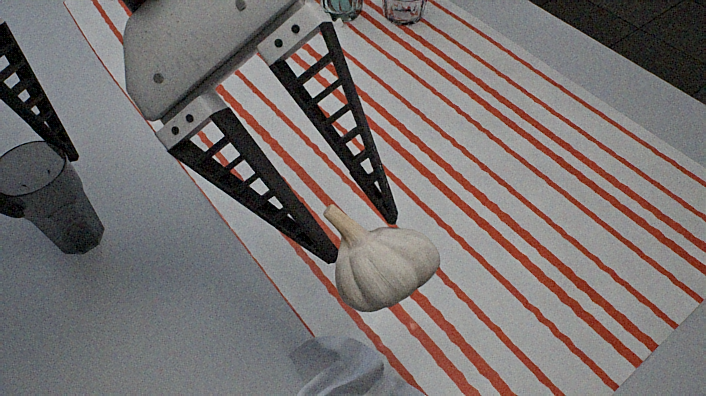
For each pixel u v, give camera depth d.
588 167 0.552
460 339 0.440
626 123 0.590
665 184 0.537
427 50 0.670
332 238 0.501
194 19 0.273
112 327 0.450
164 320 0.454
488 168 0.552
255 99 0.618
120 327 0.450
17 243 0.502
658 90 0.623
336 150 0.291
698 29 1.986
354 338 0.442
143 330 0.448
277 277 0.477
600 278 0.474
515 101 0.612
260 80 0.638
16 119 0.603
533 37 0.685
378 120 0.596
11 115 0.607
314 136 0.582
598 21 2.021
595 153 0.563
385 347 0.437
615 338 0.440
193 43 0.277
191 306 0.461
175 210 0.524
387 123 0.593
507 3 0.732
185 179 0.547
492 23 0.704
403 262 0.287
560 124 0.589
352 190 0.536
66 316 0.457
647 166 0.552
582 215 0.515
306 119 0.597
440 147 0.570
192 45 0.278
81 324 0.452
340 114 0.284
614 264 0.482
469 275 0.477
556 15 2.046
